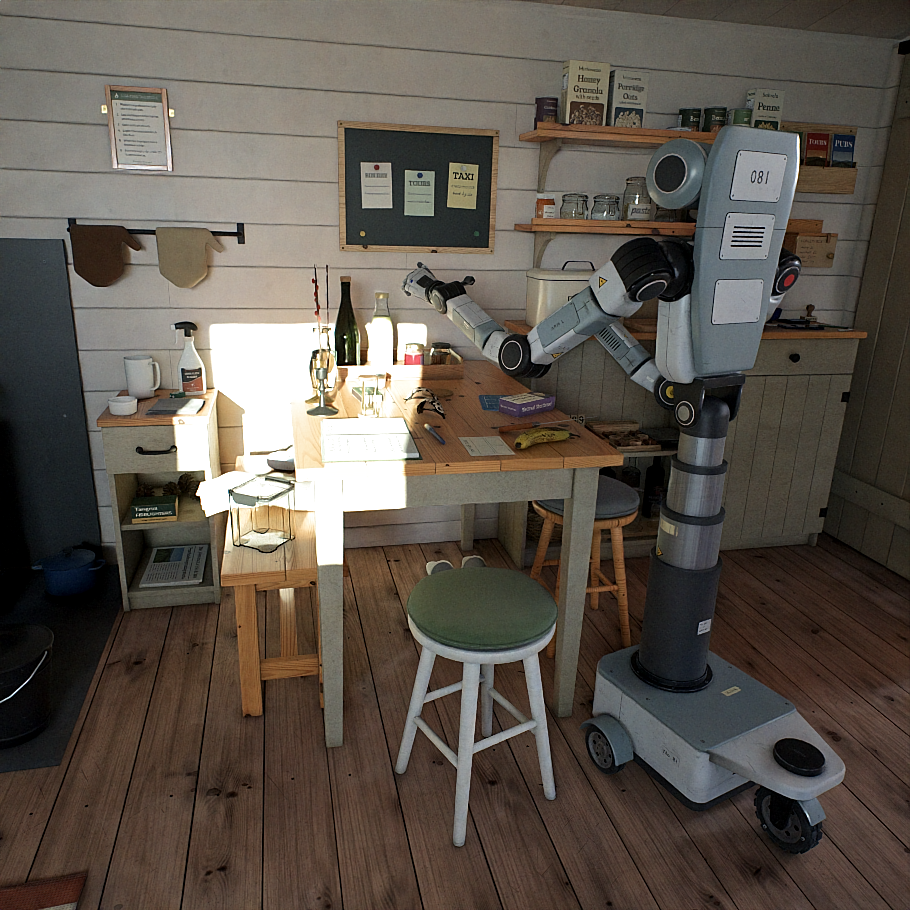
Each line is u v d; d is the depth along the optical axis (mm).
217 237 2513
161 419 2262
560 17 2552
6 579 2622
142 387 2459
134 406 2286
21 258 2373
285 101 2436
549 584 2725
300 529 2015
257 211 2517
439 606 1554
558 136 2475
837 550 3092
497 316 2820
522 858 1552
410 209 2620
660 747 1672
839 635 2445
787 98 2823
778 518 3007
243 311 2604
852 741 1940
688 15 2627
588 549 1847
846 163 2926
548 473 1769
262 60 2386
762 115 2714
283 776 1757
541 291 2551
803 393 2854
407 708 2015
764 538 3084
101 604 2477
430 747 1870
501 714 2002
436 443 1781
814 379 2846
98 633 2309
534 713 1650
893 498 2858
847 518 3119
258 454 2769
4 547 2631
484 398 2227
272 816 1640
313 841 1578
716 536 1673
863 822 1676
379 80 2482
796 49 2774
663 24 2638
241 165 2464
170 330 2568
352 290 2668
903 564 2845
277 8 2352
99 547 2709
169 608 2479
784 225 1538
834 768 1525
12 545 2636
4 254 2359
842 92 2866
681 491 1657
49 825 1597
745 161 1421
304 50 2404
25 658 1767
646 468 3159
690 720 1652
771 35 2737
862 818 1687
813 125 2871
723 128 1392
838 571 2903
